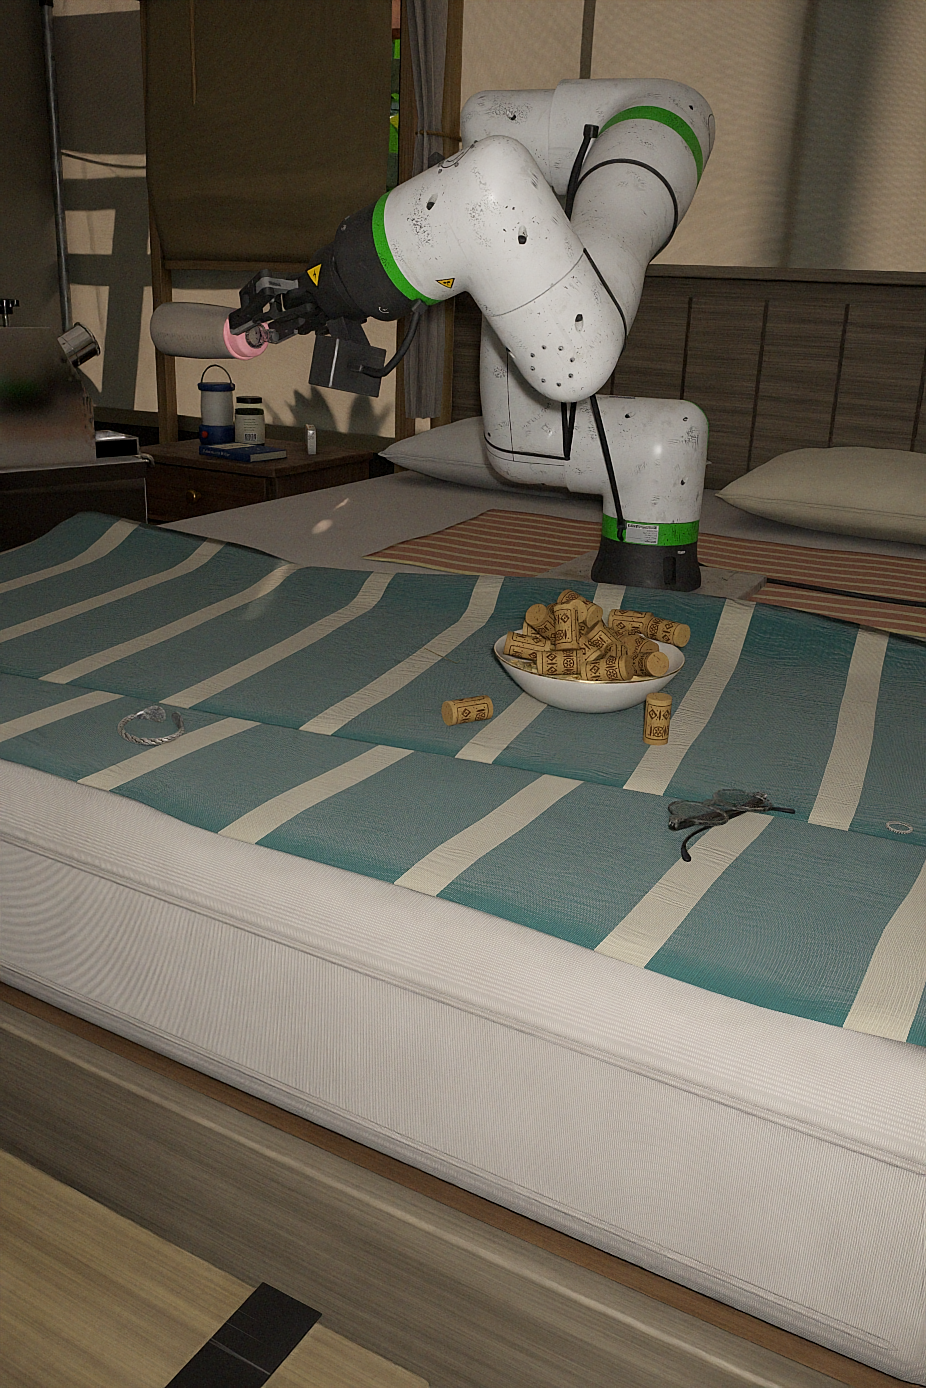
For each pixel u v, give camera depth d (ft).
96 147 10.899
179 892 2.890
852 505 6.633
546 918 2.585
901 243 7.763
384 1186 2.737
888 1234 2.151
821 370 7.891
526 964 2.475
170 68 9.846
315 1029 2.775
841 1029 2.236
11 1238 2.127
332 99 9.228
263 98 9.495
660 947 2.488
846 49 7.560
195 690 3.907
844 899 2.714
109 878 2.993
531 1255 2.554
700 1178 2.331
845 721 3.836
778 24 7.715
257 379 10.702
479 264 3.157
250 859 2.848
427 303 3.398
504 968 2.487
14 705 3.733
